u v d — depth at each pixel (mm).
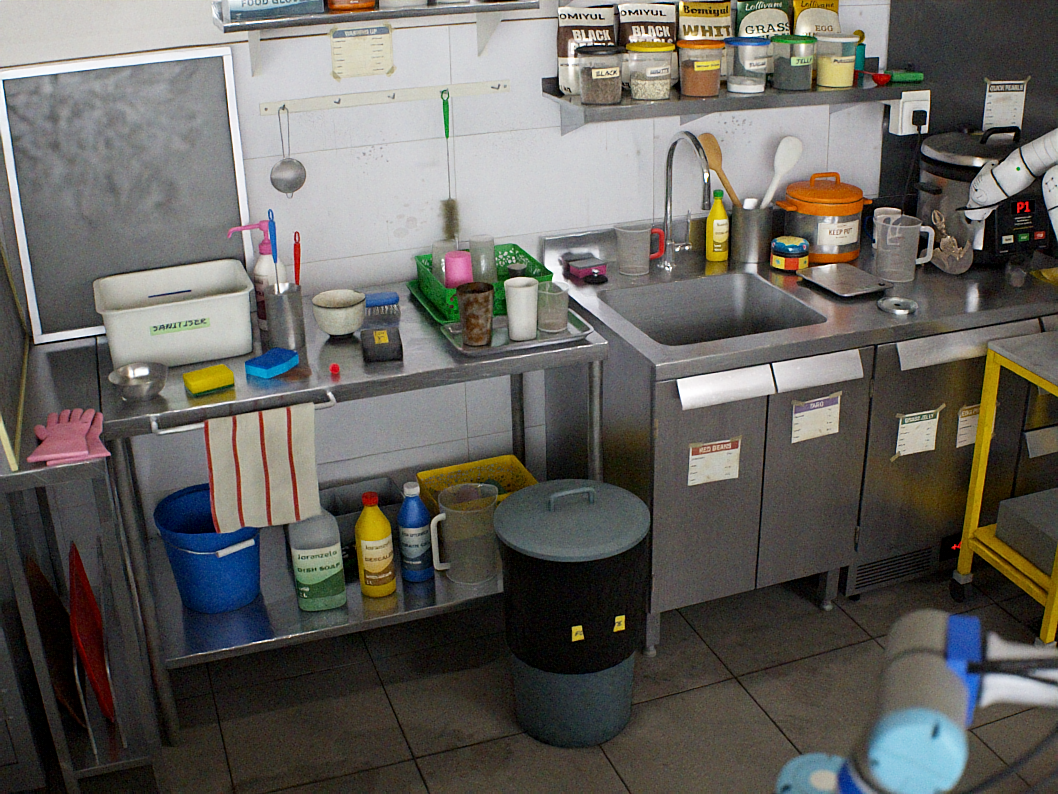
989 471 3083
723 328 3219
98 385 2504
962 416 2974
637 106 2814
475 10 2658
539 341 2601
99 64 2621
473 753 2648
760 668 2903
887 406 2875
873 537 3021
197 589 2717
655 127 3173
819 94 2967
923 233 3270
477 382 3273
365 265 3042
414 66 2895
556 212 3167
